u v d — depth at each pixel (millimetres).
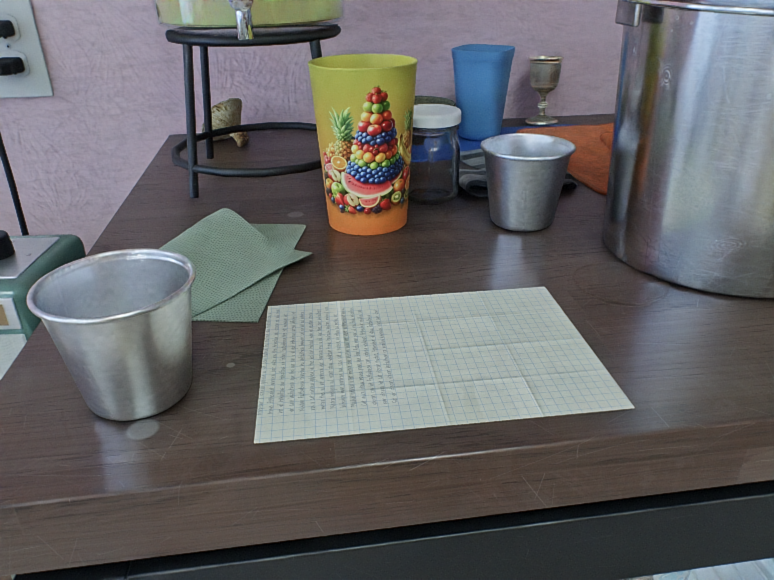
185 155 704
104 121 775
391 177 473
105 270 314
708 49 342
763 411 295
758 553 335
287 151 713
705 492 317
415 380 320
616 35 816
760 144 347
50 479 263
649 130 388
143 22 732
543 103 800
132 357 273
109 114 772
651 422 289
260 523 274
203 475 264
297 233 492
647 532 314
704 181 371
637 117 396
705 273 393
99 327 259
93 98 762
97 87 757
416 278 424
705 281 396
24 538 259
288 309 387
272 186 602
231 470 266
